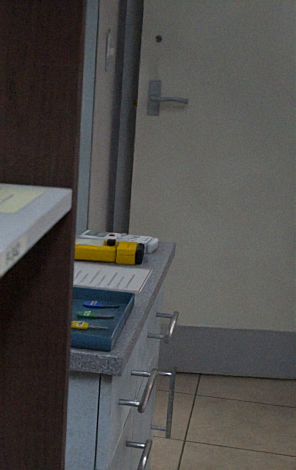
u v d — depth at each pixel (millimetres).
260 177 3412
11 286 919
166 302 3608
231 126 3367
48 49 838
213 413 3354
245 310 3580
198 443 3128
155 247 1921
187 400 3456
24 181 882
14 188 864
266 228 3469
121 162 3675
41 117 858
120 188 3709
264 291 3547
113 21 3253
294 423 3290
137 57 3536
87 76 3036
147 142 3421
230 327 3609
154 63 3330
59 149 863
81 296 1603
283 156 3379
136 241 1903
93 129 3117
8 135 872
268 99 3322
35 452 969
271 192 3425
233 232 3489
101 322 1490
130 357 1575
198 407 3400
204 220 3488
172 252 1939
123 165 3677
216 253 3523
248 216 3463
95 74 3044
